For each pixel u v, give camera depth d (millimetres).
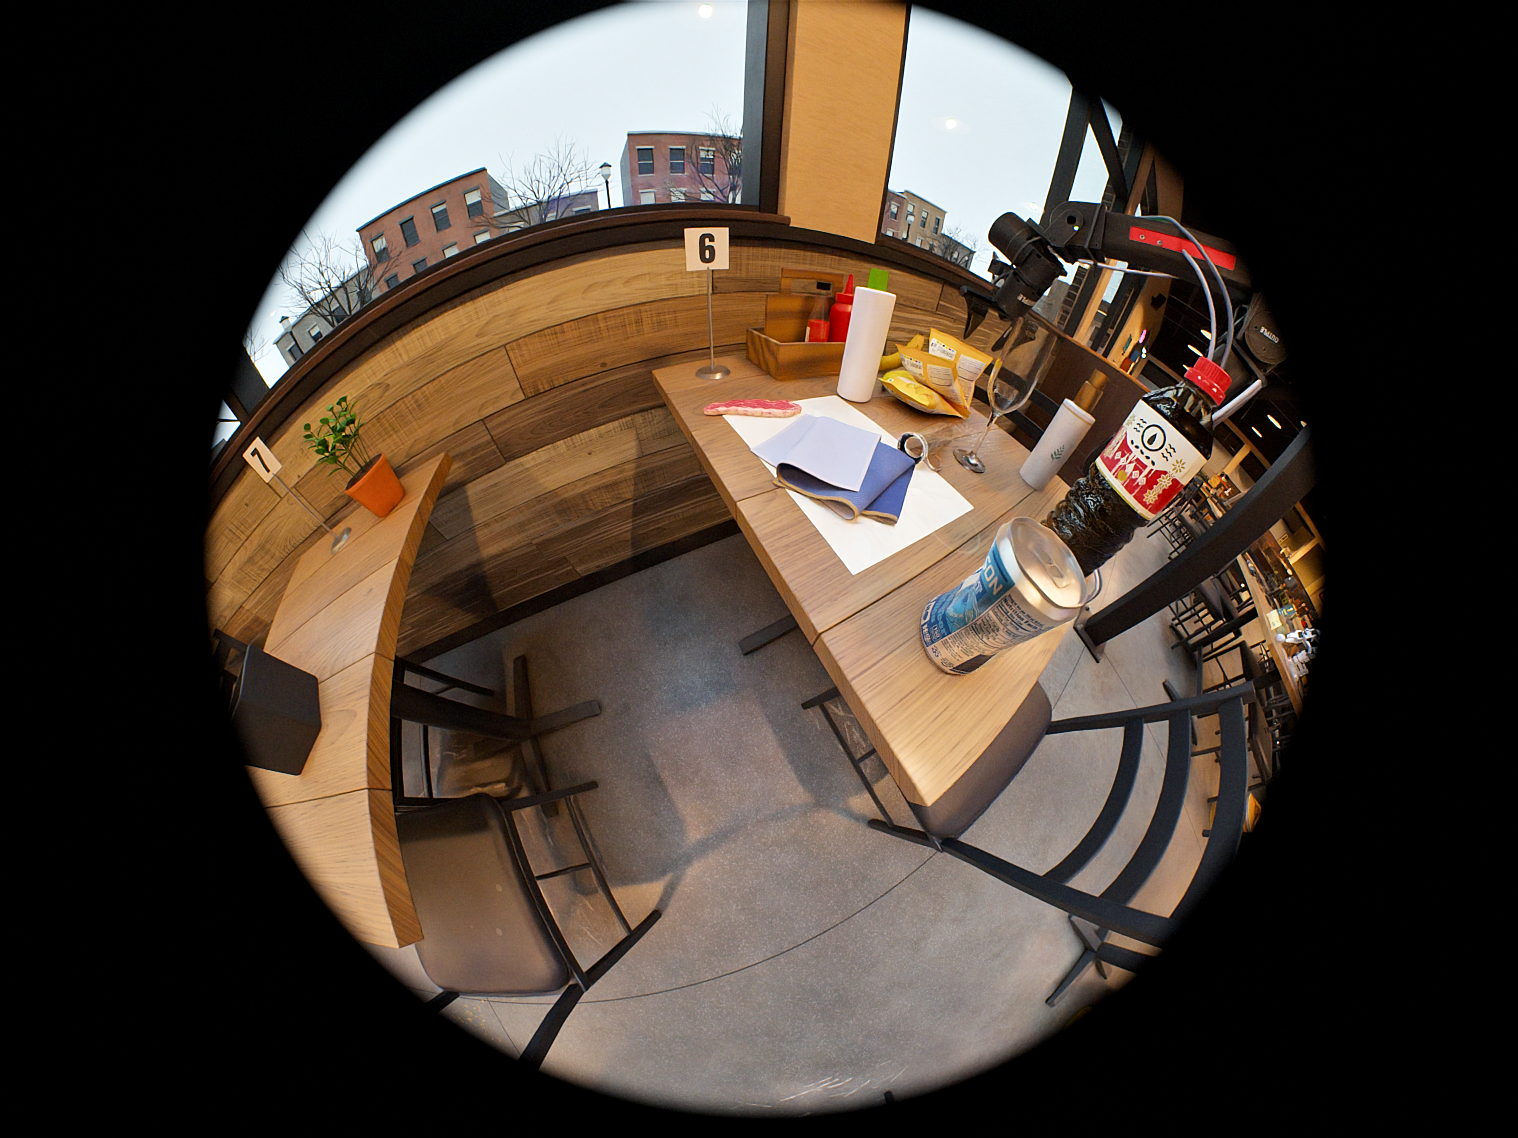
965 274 625
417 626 624
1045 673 854
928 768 149
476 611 763
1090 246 104
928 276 628
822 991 267
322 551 203
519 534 690
